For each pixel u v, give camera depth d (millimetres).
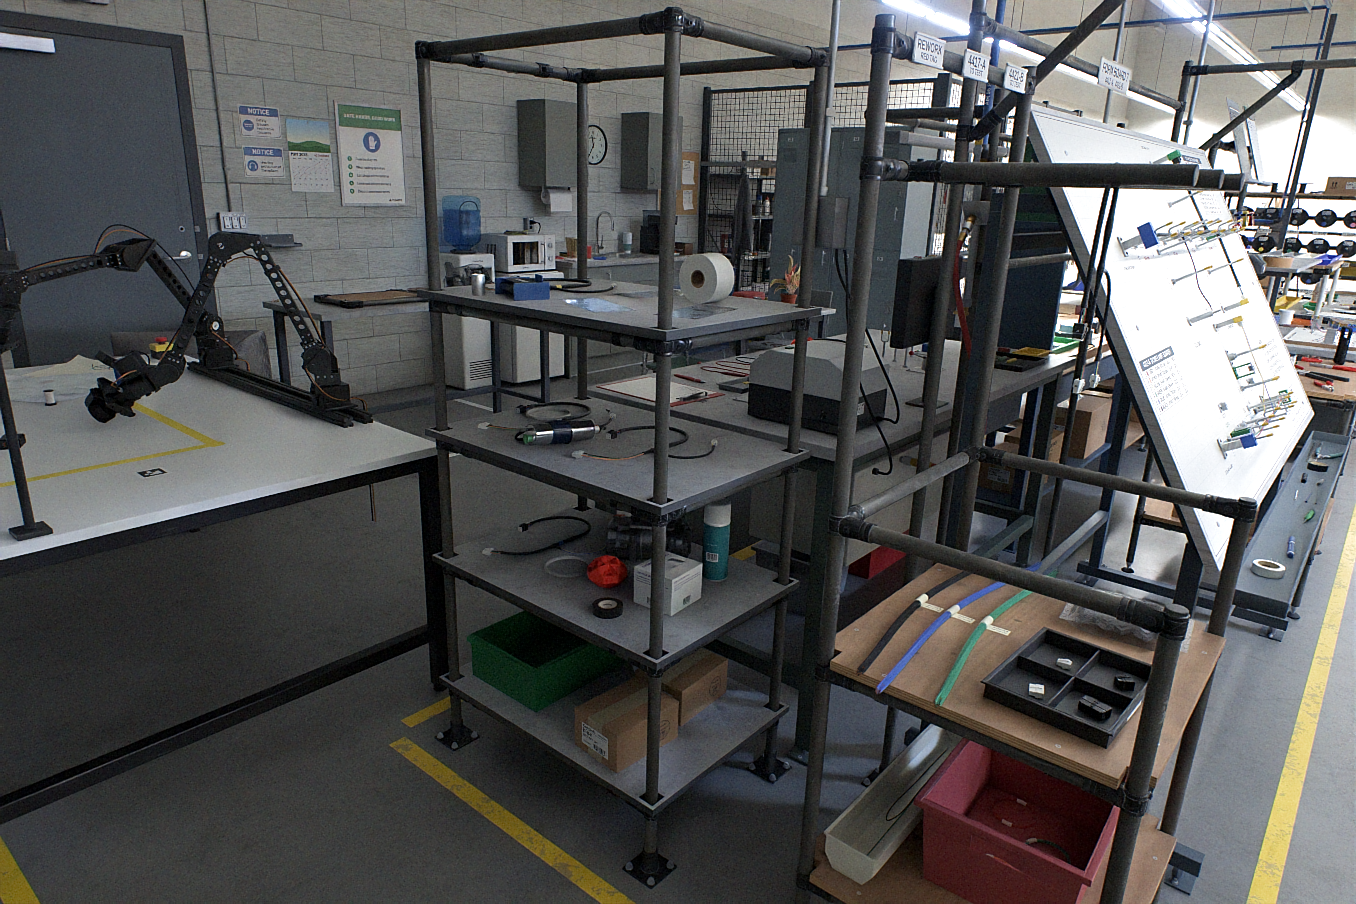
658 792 1928
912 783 1863
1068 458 4506
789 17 9093
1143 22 7087
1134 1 17691
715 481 1823
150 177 4851
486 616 3085
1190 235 2185
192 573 3339
